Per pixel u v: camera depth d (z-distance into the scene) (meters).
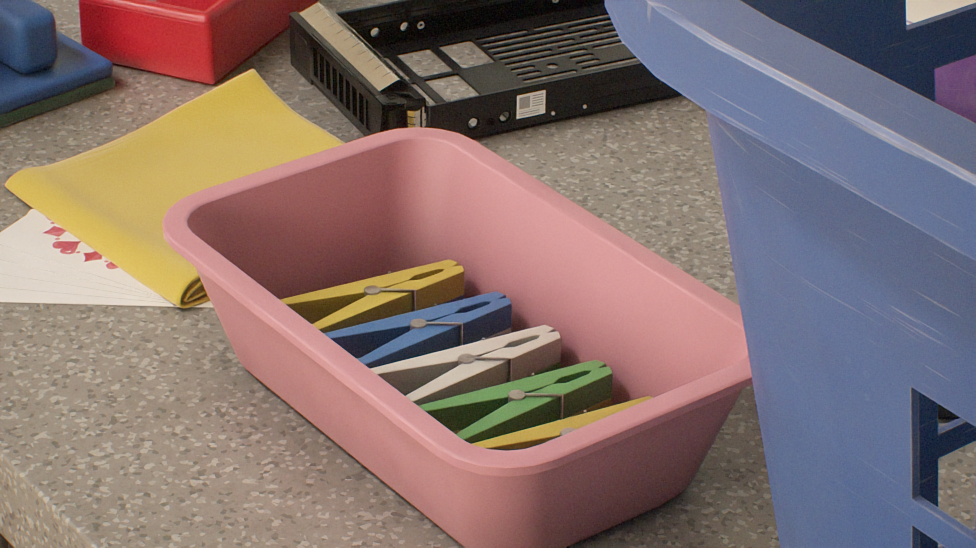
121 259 0.984
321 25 1.124
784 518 0.644
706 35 0.540
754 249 0.595
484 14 1.182
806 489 0.619
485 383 0.883
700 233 1.017
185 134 1.075
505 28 1.183
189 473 0.868
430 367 0.884
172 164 1.053
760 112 0.531
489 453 0.774
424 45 1.166
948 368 0.545
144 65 1.139
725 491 0.861
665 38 0.553
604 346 0.894
